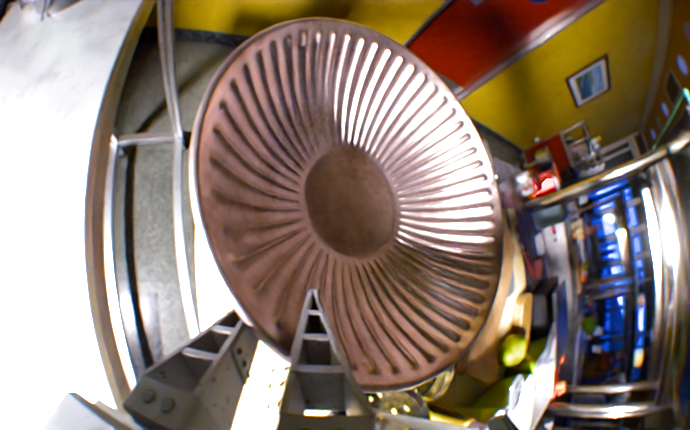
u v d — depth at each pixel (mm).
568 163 2564
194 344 64
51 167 118
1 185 71
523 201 650
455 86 1995
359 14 1225
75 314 108
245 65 113
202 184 85
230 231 96
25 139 96
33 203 100
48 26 105
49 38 110
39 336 75
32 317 75
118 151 761
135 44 227
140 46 976
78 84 142
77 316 109
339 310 145
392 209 226
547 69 1530
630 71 1108
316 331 89
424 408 133
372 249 203
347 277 175
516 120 2450
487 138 2745
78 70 142
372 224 210
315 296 101
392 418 147
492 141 2819
